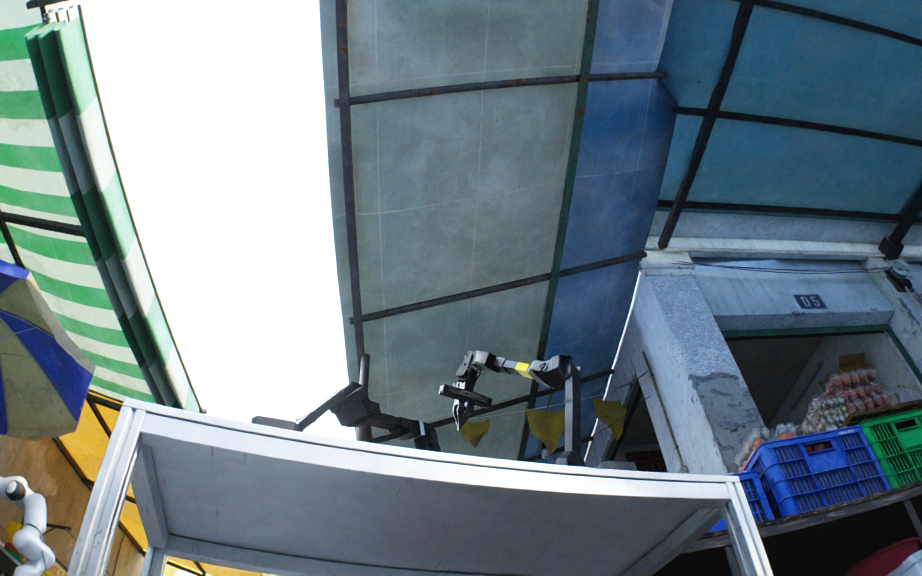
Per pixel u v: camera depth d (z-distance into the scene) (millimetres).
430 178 2770
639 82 2950
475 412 4002
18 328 2829
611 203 3317
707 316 3439
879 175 3431
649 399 3634
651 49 2835
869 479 1457
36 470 4268
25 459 4122
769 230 3966
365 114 2514
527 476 940
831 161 3337
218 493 971
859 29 2693
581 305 3748
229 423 849
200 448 815
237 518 1033
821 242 4037
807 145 3273
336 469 856
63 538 4540
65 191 2554
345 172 2581
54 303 3157
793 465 1534
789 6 2606
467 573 1229
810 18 2665
